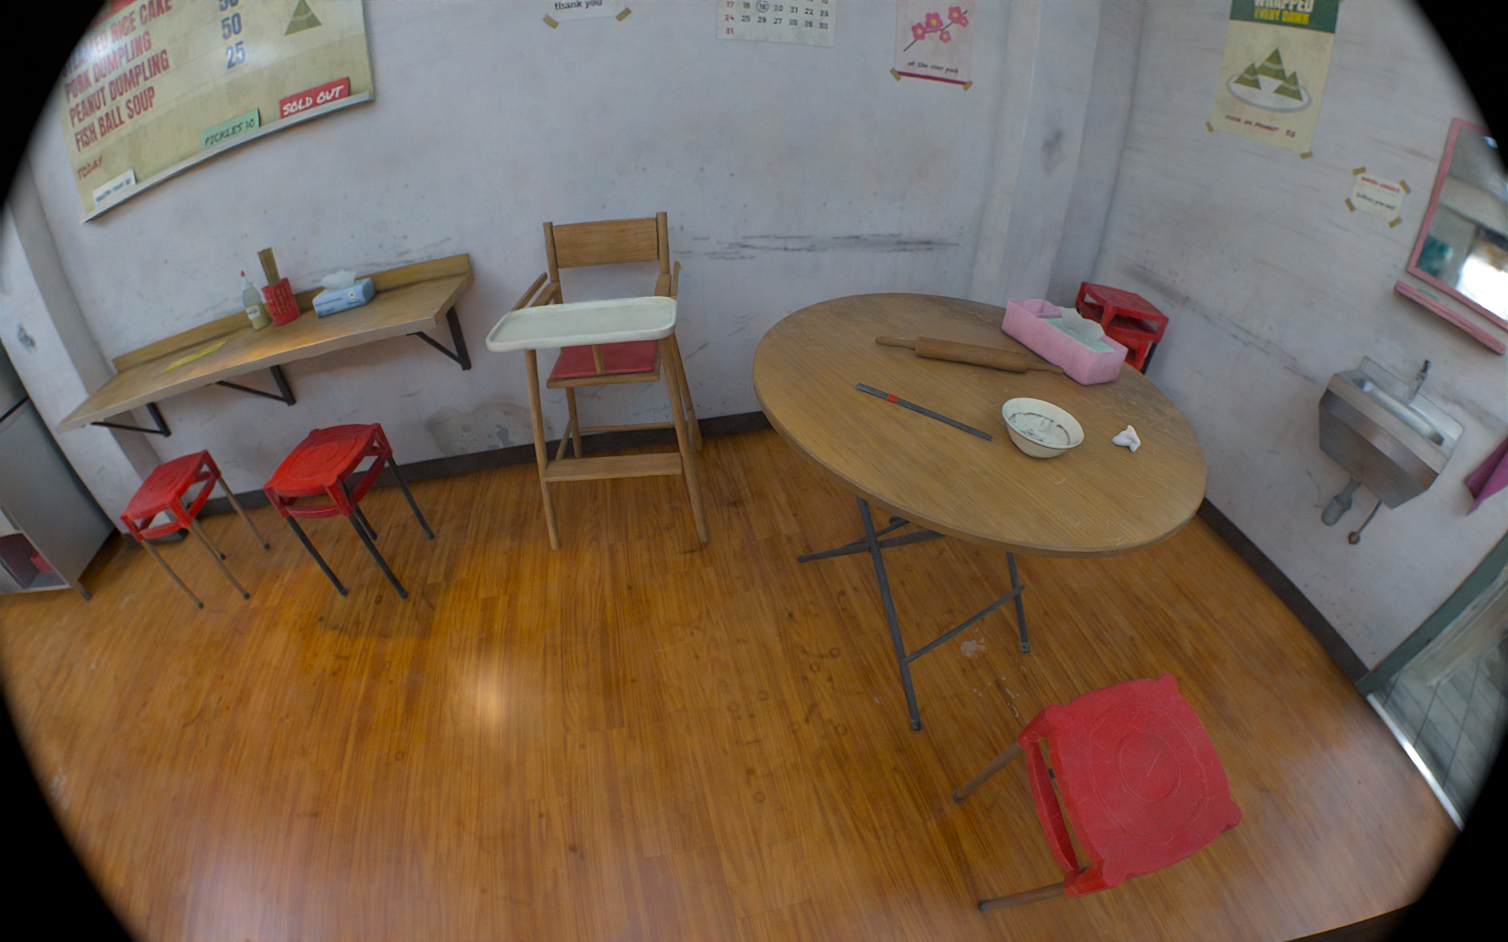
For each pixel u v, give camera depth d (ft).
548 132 3.832
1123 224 5.635
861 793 2.999
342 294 3.607
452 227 4.063
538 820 2.721
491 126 3.629
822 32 3.828
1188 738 1.754
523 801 2.815
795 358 2.884
